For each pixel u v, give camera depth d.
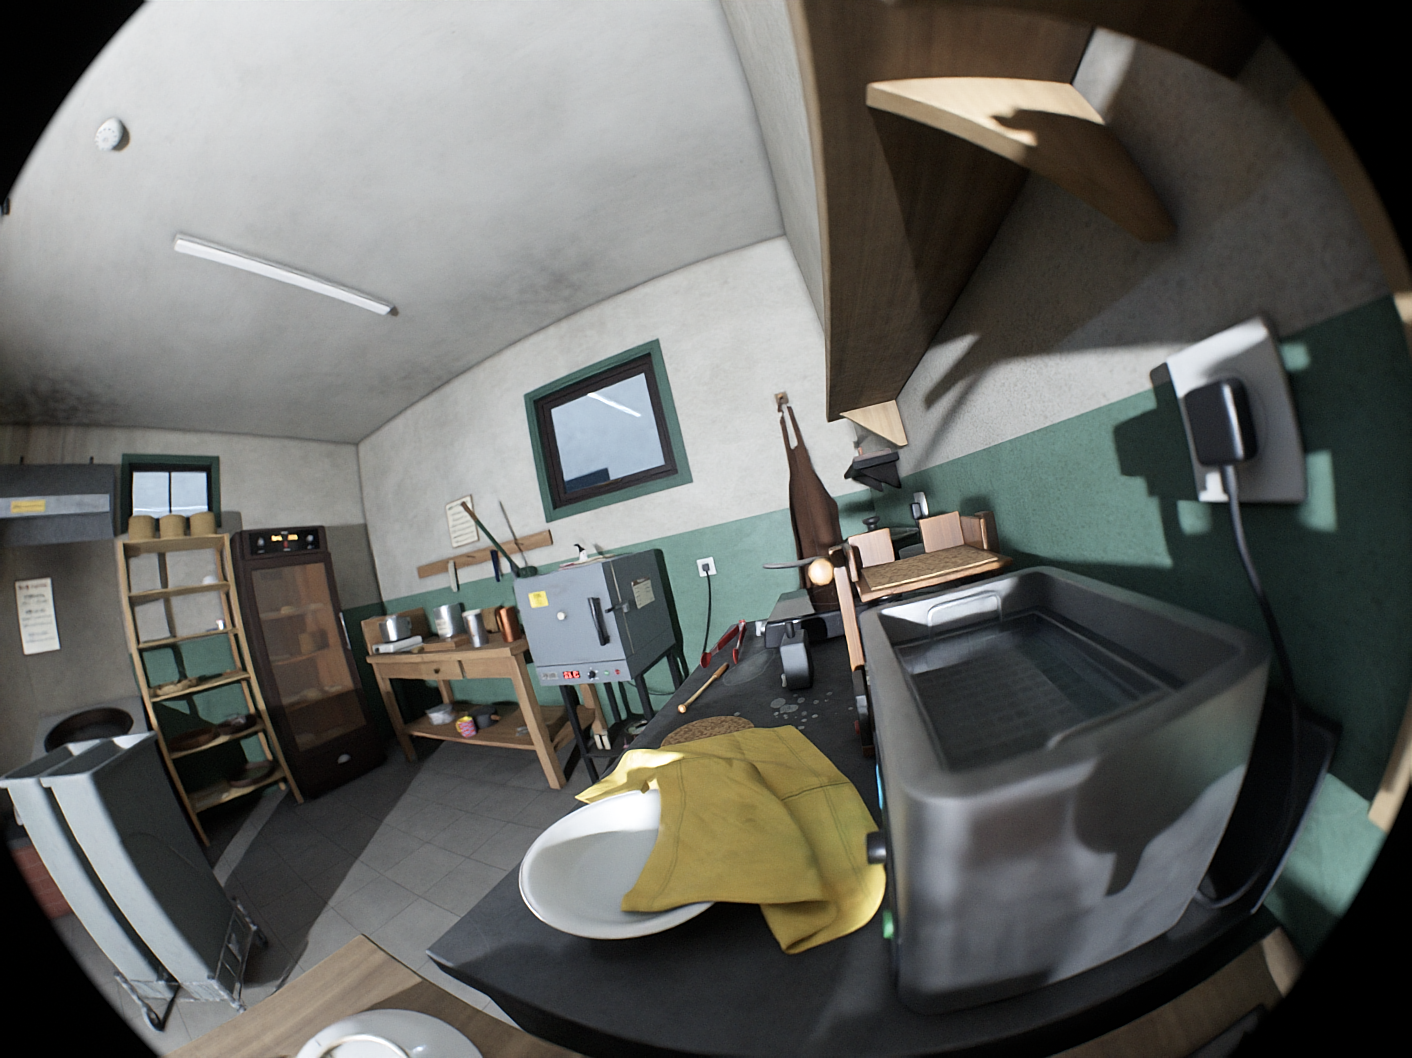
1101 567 0.257
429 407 2.746
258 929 0.448
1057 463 0.306
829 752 0.408
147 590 1.023
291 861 0.966
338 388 2.127
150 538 1.086
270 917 0.573
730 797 0.321
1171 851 0.058
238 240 0.742
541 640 1.706
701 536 2.175
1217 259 0.067
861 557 0.511
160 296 0.633
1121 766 0.073
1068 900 0.074
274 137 0.485
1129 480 0.202
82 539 0.668
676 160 1.306
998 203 0.222
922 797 0.099
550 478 2.473
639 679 1.688
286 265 1.022
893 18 0.082
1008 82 0.101
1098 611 0.186
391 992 0.115
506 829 1.483
